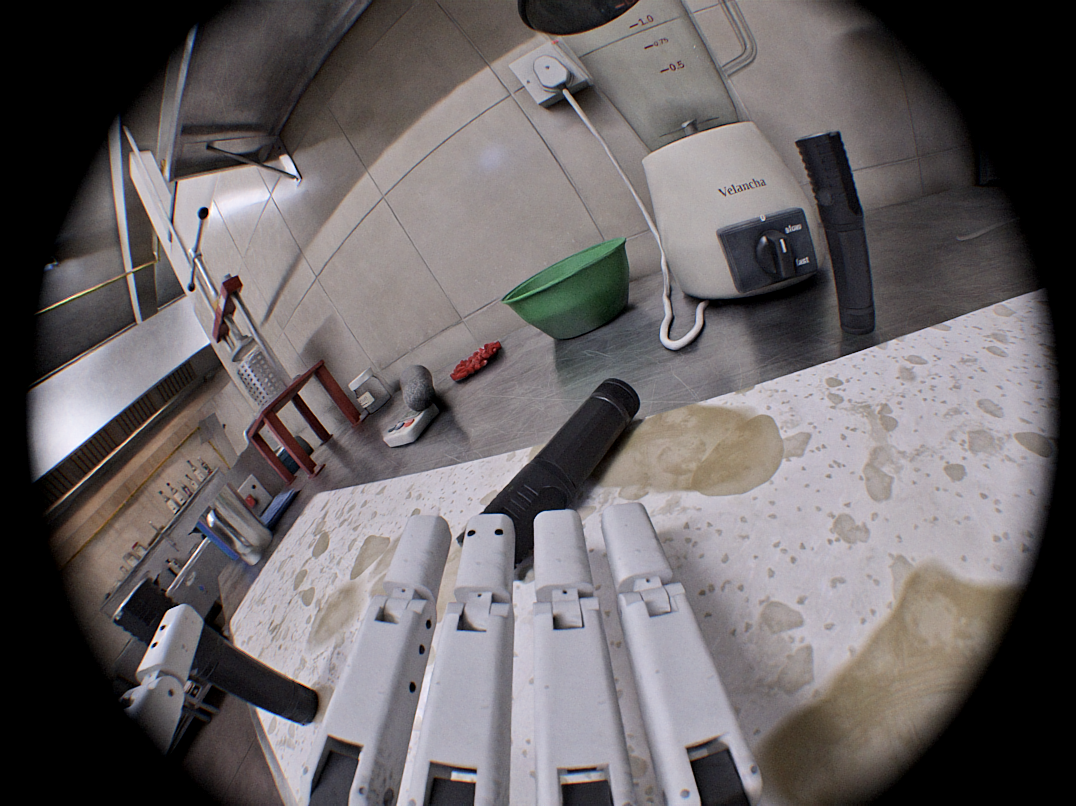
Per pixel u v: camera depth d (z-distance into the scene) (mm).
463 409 376
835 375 123
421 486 267
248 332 825
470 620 60
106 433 956
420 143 397
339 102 343
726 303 254
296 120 364
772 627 66
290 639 163
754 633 69
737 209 185
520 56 279
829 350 141
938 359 77
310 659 138
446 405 424
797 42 152
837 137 76
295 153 417
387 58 286
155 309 1338
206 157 281
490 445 270
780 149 272
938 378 73
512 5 217
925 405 73
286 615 195
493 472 228
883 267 154
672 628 52
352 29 238
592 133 348
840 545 70
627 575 69
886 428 84
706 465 137
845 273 118
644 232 427
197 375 1867
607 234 443
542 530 86
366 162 428
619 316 361
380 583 182
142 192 512
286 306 698
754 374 168
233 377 1068
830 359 136
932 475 56
